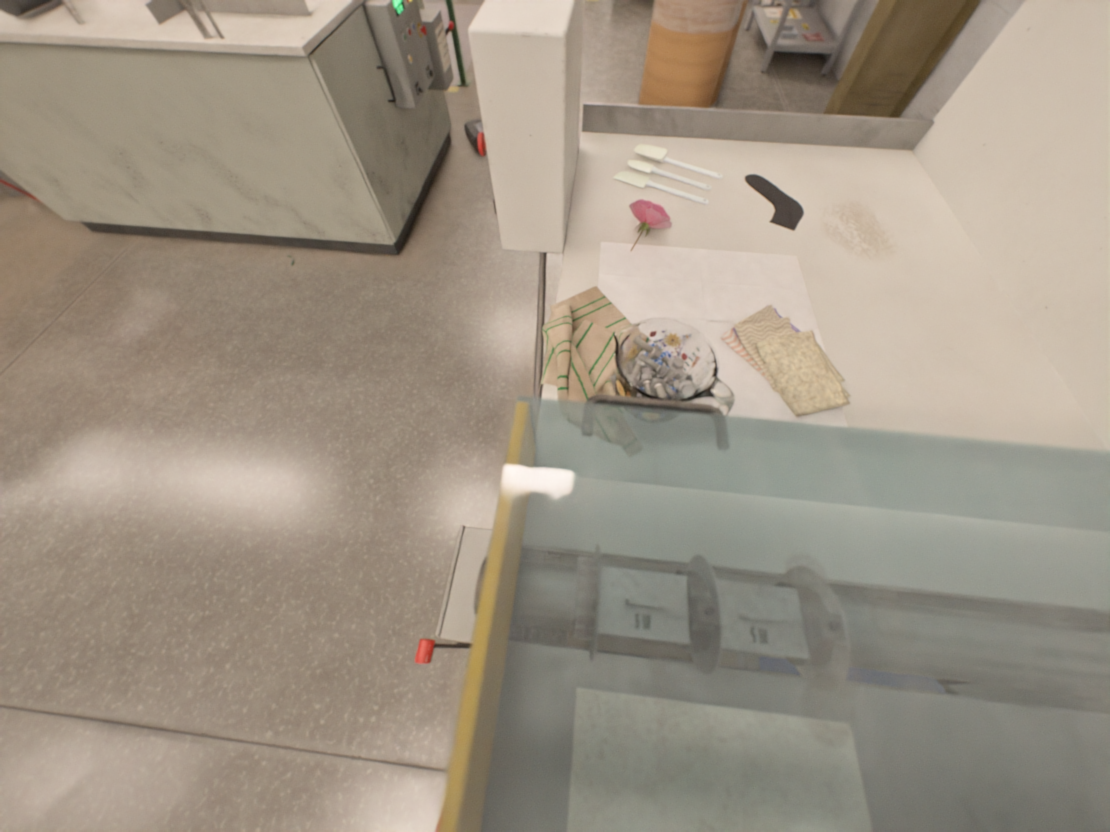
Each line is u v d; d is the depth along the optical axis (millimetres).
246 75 1518
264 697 1241
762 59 3710
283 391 1820
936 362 688
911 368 682
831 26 3675
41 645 1310
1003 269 784
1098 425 619
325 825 1095
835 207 915
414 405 1783
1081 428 623
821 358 666
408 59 1948
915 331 724
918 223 886
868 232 868
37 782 1139
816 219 892
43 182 2076
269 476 1611
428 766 1158
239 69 1502
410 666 1283
